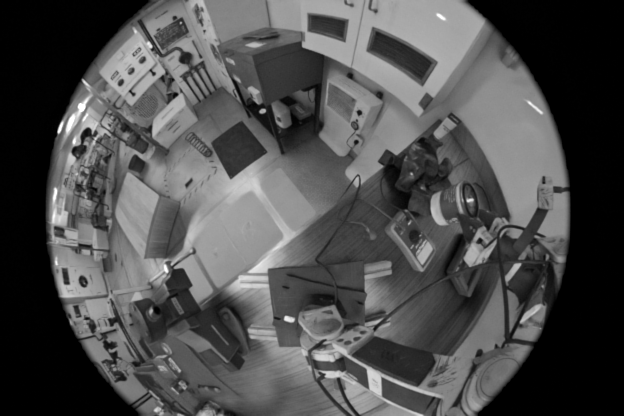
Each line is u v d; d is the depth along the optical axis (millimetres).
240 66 574
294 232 1240
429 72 196
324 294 277
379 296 314
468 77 167
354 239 342
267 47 427
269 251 1211
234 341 258
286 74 622
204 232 1238
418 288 312
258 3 309
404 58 223
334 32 286
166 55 537
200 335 191
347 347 108
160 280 1122
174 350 251
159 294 186
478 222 126
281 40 449
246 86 765
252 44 453
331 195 1297
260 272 329
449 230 341
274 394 239
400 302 307
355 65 375
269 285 289
